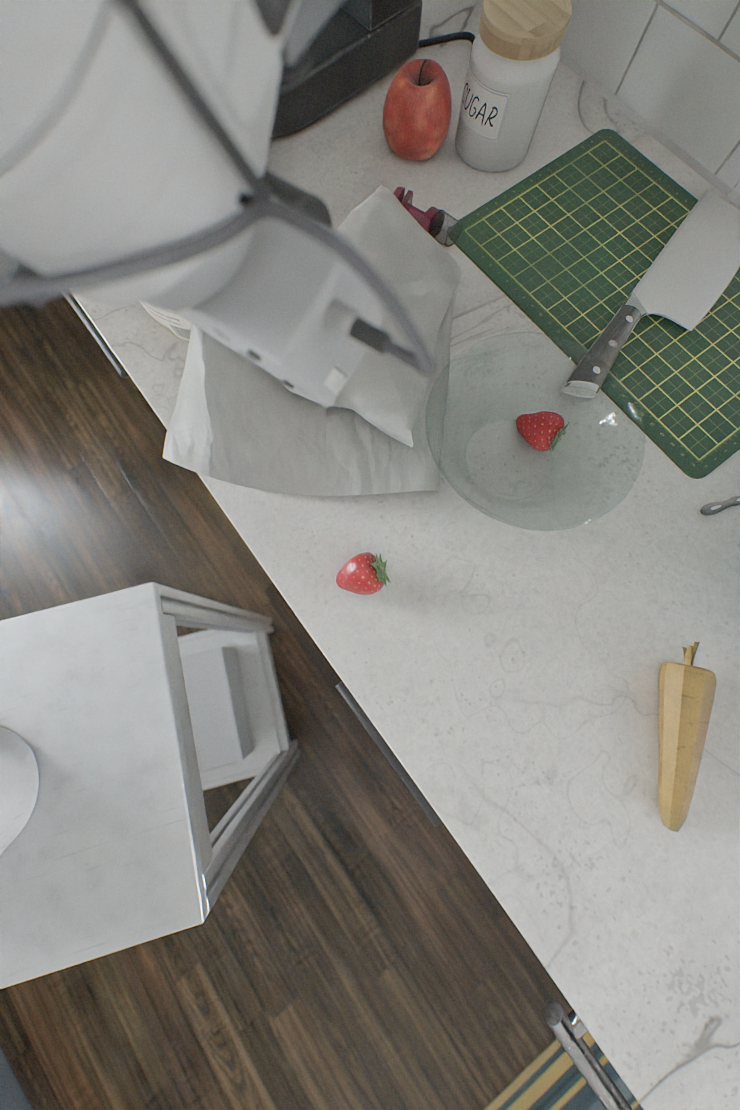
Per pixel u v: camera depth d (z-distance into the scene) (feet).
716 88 1.332
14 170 0.287
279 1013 3.348
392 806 3.690
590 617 1.114
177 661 1.791
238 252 0.479
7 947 1.442
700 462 1.209
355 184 1.474
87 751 1.585
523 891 0.967
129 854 1.503
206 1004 3.364
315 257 0.472
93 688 1.639
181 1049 3.301
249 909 3.511
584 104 1.555
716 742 1.040
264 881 3.558
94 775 1.565
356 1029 3.322
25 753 1.560
